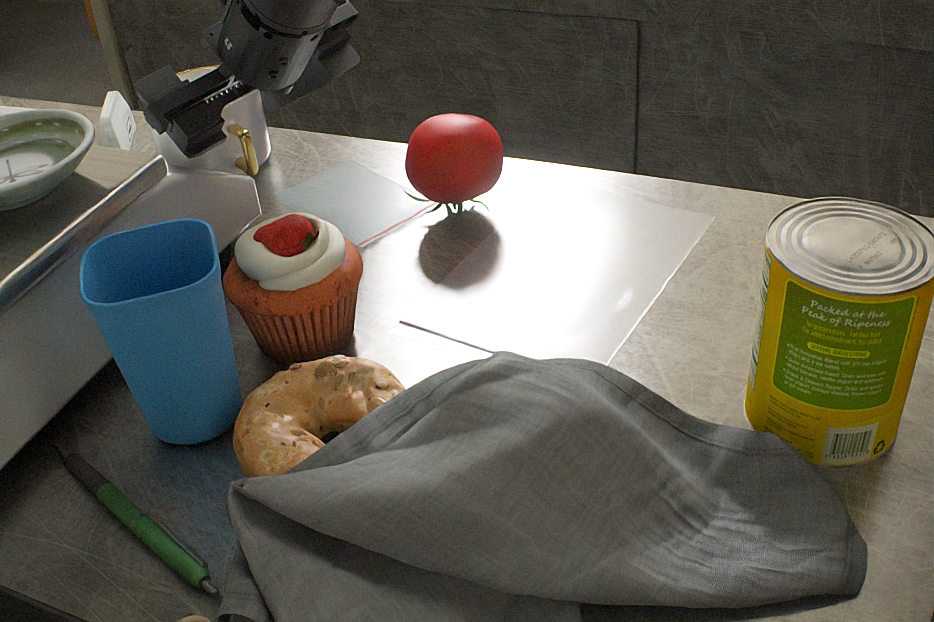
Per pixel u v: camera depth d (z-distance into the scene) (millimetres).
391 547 400
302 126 2114
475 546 391
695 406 489
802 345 417
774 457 421
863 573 389
